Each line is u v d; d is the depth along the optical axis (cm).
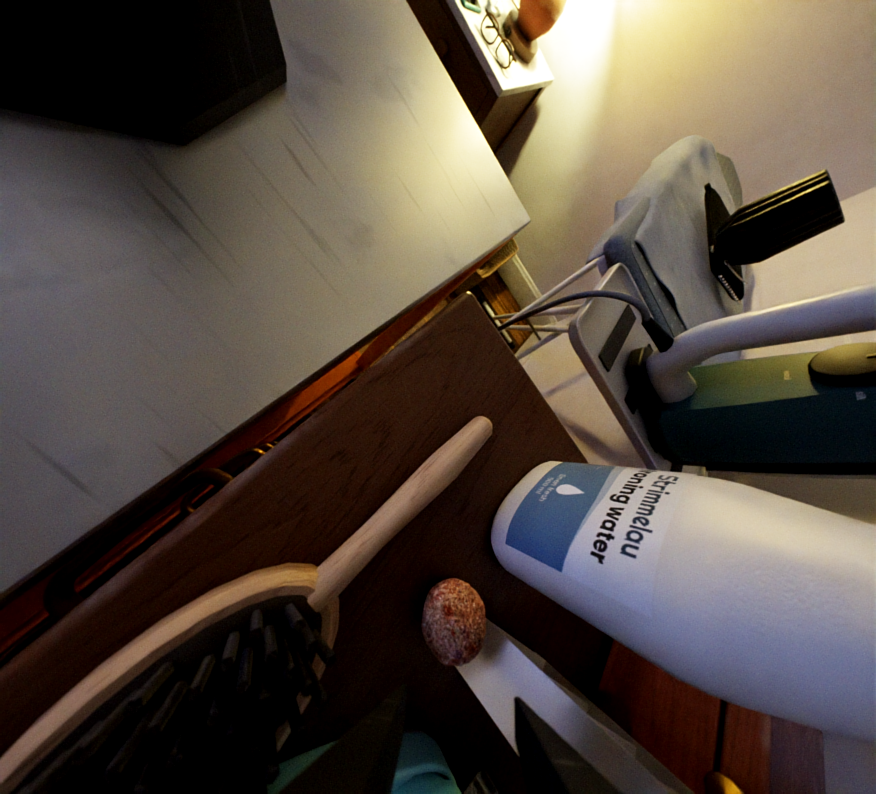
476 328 18.0
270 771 7.1
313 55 17.1
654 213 35.0
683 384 25.8
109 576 63.5
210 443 11.8
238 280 13.2
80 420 10.0
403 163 19.5
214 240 13.0
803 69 63.4
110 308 10.8
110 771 5.9
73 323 10.3
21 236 9.9
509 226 24.8
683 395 26.2
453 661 11.0
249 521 10.4
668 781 10.5
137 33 11.9
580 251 118.1
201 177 13.1
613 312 28.7
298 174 15.5
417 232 19.3
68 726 6.9
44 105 10.4
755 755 13.3
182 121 12.2
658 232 35.2
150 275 11.6
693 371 27.8
